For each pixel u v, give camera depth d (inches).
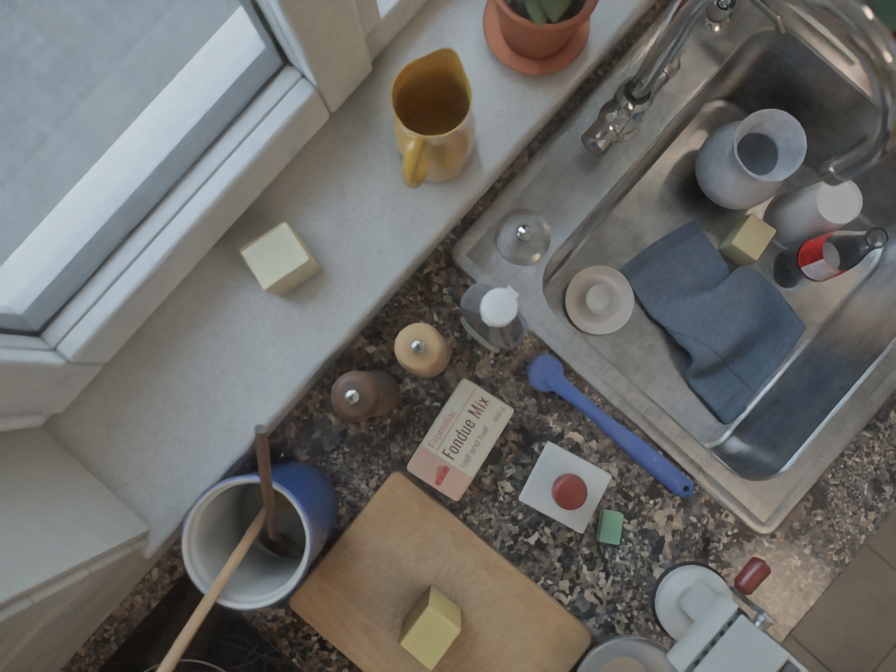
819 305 38.08
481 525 30.87
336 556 29.94
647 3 27.61
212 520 26.77
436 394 31.14
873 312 34.62
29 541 20.39
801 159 33.03
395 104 22.99
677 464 30.93
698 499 30.94
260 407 26.39
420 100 25.88
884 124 19.32
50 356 21.99
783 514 30.76
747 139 36.95
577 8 24.05
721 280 37.94
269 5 18.86
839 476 31.00
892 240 37.41
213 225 23.86
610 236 38.25
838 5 17.52
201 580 24.71
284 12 18.33
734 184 34.80
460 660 29.74
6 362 19.55
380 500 30.06
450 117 26.74
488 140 26.90
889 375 31.12
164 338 26.51
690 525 30.88
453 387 31.16
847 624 65.92
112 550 23.67
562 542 30.84
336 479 30.96
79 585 21.99
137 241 22.72
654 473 30.37
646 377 37.88
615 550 30.83
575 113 31.61
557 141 31.54
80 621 26.37
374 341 31.25
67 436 26.33
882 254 38.03
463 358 31.22
